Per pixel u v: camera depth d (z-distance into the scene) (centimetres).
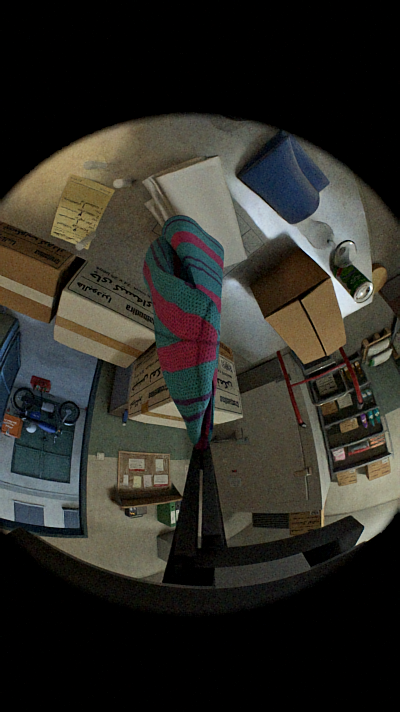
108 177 16.8
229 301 45.8
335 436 241.3
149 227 27.2
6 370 143.8
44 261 30.1
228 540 199.9
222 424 267.6
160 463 200.3
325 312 31.0
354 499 160.4
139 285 39.8
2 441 223.9
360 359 222.7
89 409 173.6
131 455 179.3
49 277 33.2
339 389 264.7
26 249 26.1
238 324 54.0
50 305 41.2
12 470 215.6
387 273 91.1
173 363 10.8
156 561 122.4
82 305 38.4
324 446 227.0
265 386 228.8
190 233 13.7
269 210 23.7
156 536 144.1
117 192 19.8
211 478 6.1
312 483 139.3
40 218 19.0
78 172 14.0
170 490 189.7
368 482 155.8
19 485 209.3
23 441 271.1
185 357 9.9
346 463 204.5
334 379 278.4
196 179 15.8
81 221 23.1
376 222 55.4
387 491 117.9
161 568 118.8
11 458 225.1
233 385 69.1
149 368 59.5
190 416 9.8
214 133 11.1
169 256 14.0
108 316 43.0
